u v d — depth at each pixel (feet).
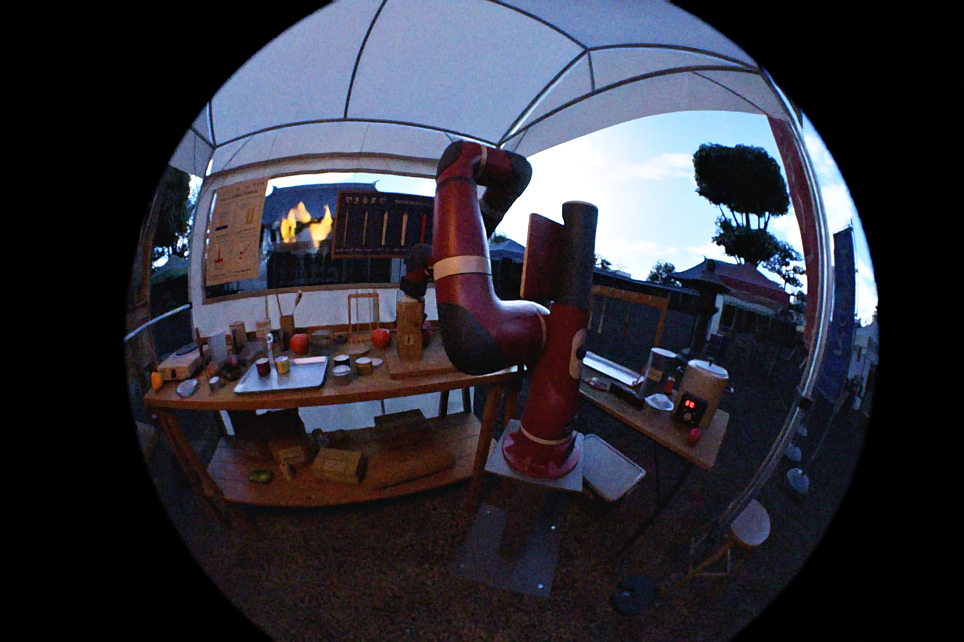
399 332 2.245
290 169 1.985
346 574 1.538
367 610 1.096
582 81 1.777
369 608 1.139
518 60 1.669
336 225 2.731
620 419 2.393
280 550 1.257
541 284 1.394
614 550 2.392
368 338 3.002
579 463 1.780
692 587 1.149
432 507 3.170
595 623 1.182
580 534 2.795
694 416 1.923
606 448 3.840
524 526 2.074
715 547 1.673
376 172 2.846
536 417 1.655
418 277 2.433
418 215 3.374
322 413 3.456
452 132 3.042
